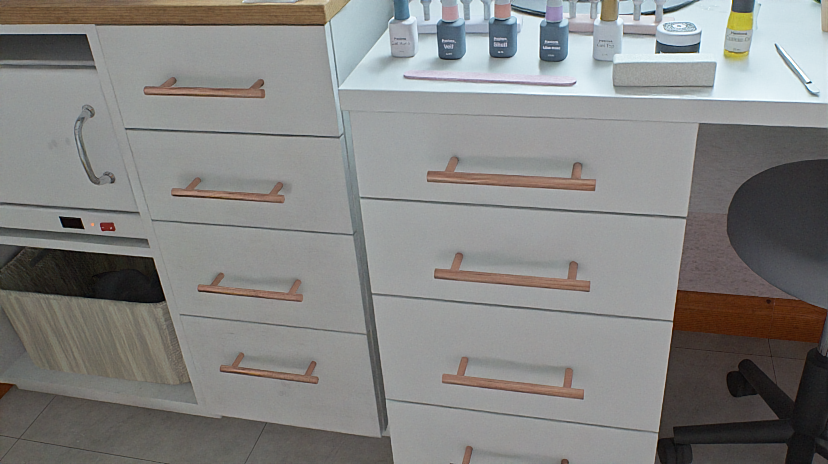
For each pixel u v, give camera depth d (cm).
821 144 128.4
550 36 80.7
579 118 75.6
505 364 96.4
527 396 98.3
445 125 80.9
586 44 85.9
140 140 111.6
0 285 146.0
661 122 75.1
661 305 86.2
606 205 81.3
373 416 130.6
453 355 97.7
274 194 106.3
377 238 90.8
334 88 100.1
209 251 119.8
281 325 124.9
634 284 85.6
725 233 146.8
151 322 136.8
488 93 76.5
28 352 151.4
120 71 106.2
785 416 124.1
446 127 81.0
